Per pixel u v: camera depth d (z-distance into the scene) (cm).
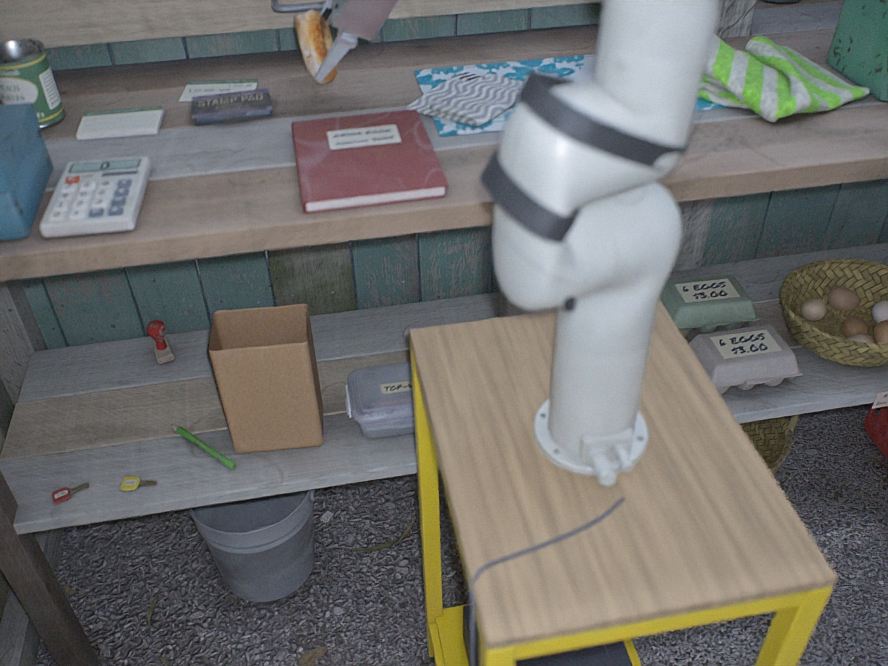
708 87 124.5
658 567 81.3
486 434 95.4
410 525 182.3
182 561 176.5
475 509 87.2
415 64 138.0
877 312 158.3
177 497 131.3
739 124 118.8
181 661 159.1
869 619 163.2
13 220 97.4
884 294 162.8
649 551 82.8
